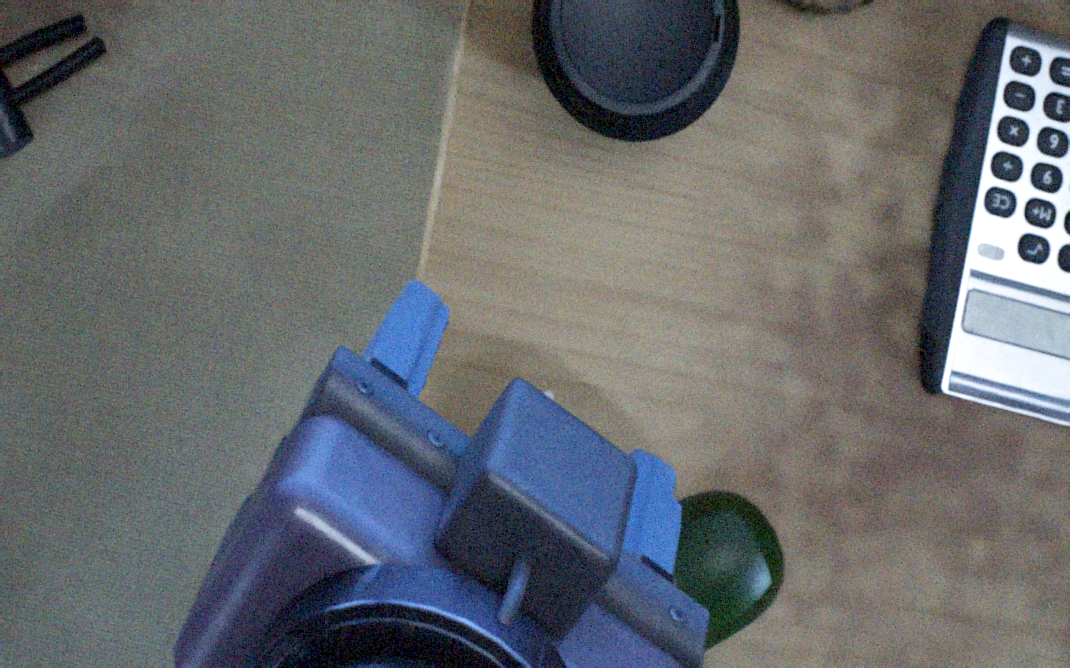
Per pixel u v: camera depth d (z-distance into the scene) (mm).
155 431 832
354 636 441
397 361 512
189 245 834
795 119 842
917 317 838
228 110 835
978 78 825
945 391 825
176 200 835
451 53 833
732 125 843
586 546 453
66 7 838
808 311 840
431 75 833
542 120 845
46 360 834
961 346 823
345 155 833
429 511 467
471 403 842
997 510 835
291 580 454
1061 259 821
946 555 835
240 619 460
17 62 838
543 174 844
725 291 841
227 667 465
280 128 834
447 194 845
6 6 839
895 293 838
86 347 834
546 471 460
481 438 472
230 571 459
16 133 823
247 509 478
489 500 452
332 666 445
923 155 840
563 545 453
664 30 737
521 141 845
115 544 831
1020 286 824
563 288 843
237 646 462
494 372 842
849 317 839
